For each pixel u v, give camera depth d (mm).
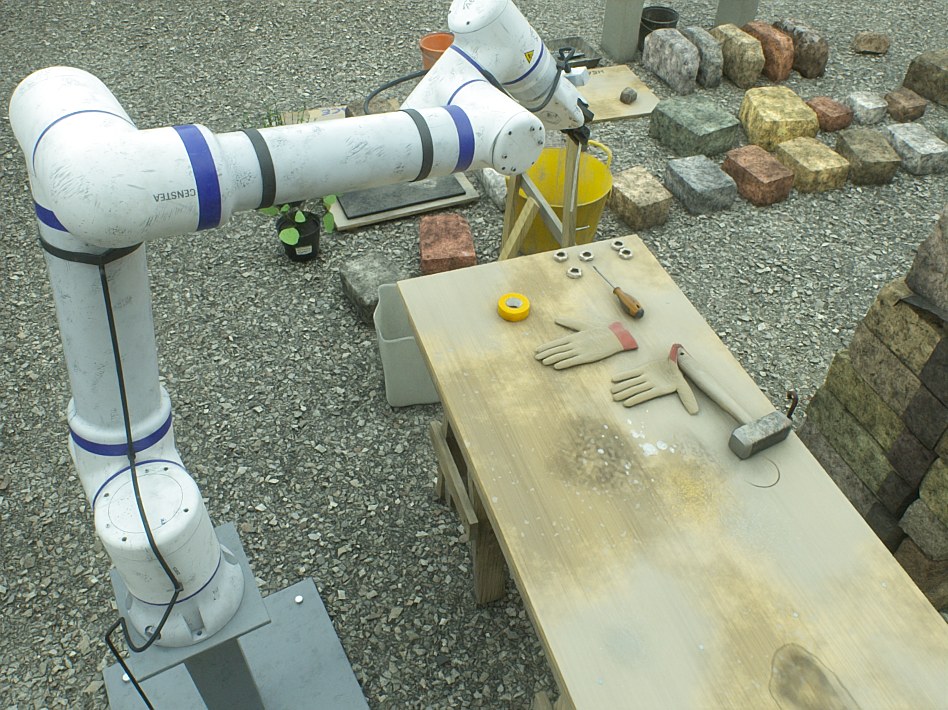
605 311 1757
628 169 3328
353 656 1956
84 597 2054
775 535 1360
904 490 1907
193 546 1272
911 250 3165
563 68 1368
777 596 1280
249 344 2722
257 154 997
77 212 900
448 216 3060
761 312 2881
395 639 1990
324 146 1045
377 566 2135
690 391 1564
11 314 2804
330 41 4412
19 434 2427
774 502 1408
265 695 1873
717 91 4085
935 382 1742
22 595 2058
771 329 2824
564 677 1181
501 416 1537
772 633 1235
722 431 1521
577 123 1440
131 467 1270
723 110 3640
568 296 1791
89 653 1950
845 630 1241
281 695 1874
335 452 2397
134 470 1265
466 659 1957
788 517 1386
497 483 1426
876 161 3411
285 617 2011
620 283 1826
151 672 1351
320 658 1938
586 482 1431
